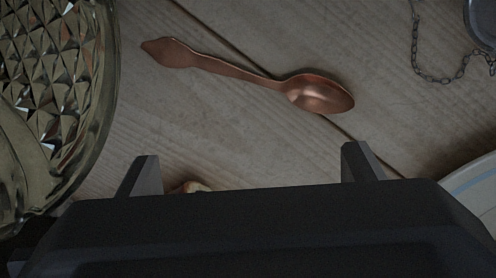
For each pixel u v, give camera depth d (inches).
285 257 5.09
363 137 13.49
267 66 12.70
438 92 12.67
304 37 12.24
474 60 12.17
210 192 5.99
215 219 5.53
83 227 5.57
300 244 5.19
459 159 13.59
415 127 13.21
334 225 5.30
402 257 4.98
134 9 12.25
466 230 5.23
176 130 13.87
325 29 12.10
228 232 5.32
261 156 14.07
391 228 5.20
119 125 13.95
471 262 5.26
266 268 4.97
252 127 13.63
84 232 5.49
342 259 5.01
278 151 13.94
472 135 13.19
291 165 14.14
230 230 5.35
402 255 5.00
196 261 5.13
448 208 5.46
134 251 5.23
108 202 5.96
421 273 4.77
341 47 12.29
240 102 13.28
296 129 13.54
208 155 14.20
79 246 5.29
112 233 5.44
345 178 8.10
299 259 5.05
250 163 14.22
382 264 4.91
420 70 12.38
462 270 5.29
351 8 11.79
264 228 5.34
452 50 12.10
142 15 12.30
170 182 14.79
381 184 5.89
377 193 5.74
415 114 13.03
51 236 5.71
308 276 4.84
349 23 11.98
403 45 12.14
